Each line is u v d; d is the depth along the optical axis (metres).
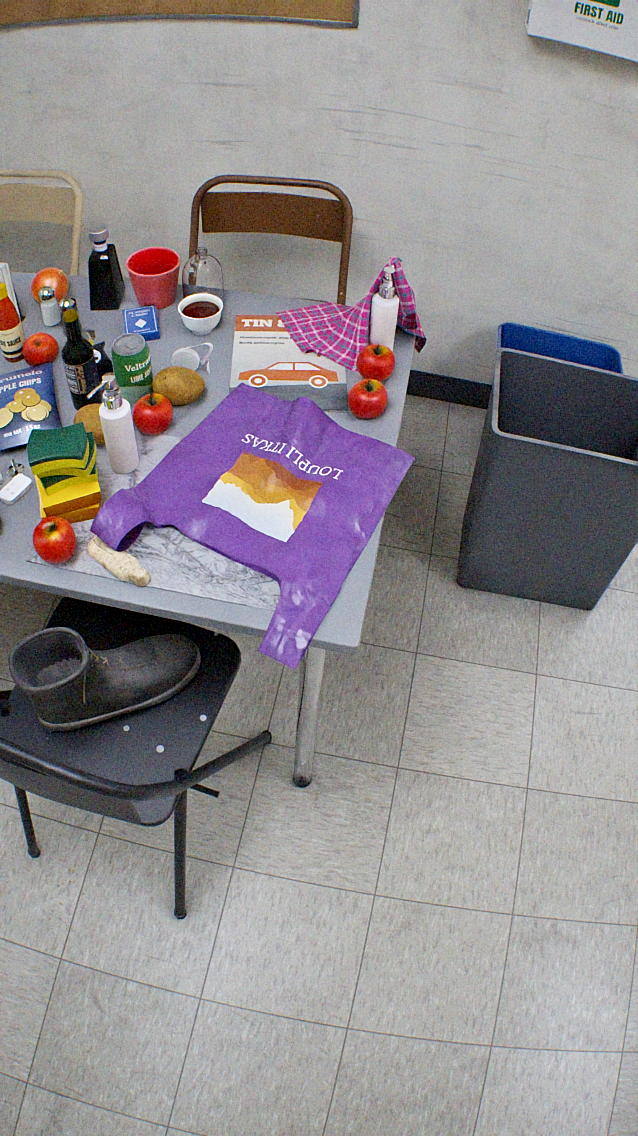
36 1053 1.340
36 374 1.352
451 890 1.600
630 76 1.485
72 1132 1.240
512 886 1.604
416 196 1.917
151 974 1.469
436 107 1.693
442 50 1.561
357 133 1.799
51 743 1.294
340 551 1.180
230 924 1.545
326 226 1.878
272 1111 1.303
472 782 1.750
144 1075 1.335
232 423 1.325
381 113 1.738
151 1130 1.261
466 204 1.903
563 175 1.761
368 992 1.465
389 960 1.507
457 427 2.404
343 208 1.815
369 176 1.897
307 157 1.884
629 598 2.057
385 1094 1.330
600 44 1.374
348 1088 1.338
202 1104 1.305
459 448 2.352
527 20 1.379
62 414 1.348
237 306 1.538
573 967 1.488
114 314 1.518
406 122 1.745
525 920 1.557
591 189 1.771
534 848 1.656
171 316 1.515
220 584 1.149
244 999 1.449
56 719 1.269
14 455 1.289
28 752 0.938
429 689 1.888
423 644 1.959
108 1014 1.409
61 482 1.156
